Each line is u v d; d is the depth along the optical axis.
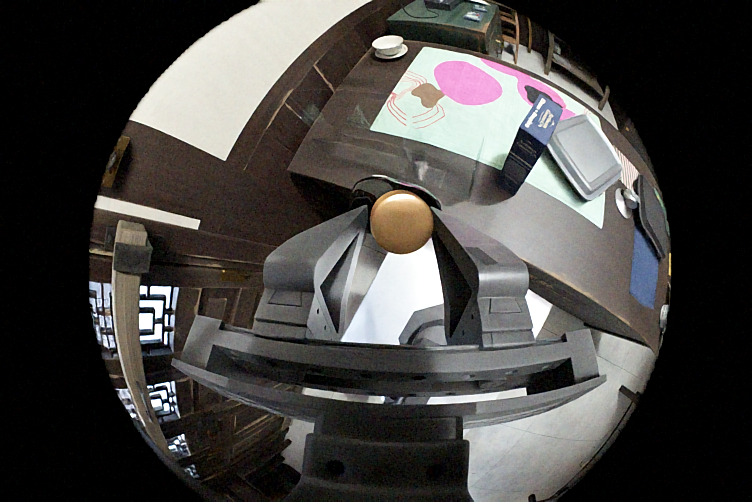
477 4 0.352
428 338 0.546
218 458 0.673
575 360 0.056
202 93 0.253
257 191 0.541
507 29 0.895
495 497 0.943
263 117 0.437
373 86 0.529
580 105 0.356
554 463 0.852
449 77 0.471
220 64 0.236
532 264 0.410
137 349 0.240
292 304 0.074
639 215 0.279
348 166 0.528
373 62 0.538
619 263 0.336
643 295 0.293
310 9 0.273
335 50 0.471
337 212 0.959
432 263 0.636
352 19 0.408
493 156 0.438
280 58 0.355
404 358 0.064
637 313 0.299
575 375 0.052
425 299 0.635
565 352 0.058
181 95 0.208
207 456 0.567
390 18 0.465
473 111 0.453
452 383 0.080
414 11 0.444
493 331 0.066
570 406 0.918
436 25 0.433
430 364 0.062
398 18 0.456
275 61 0.351
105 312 0.180
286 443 1.354
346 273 0.117
